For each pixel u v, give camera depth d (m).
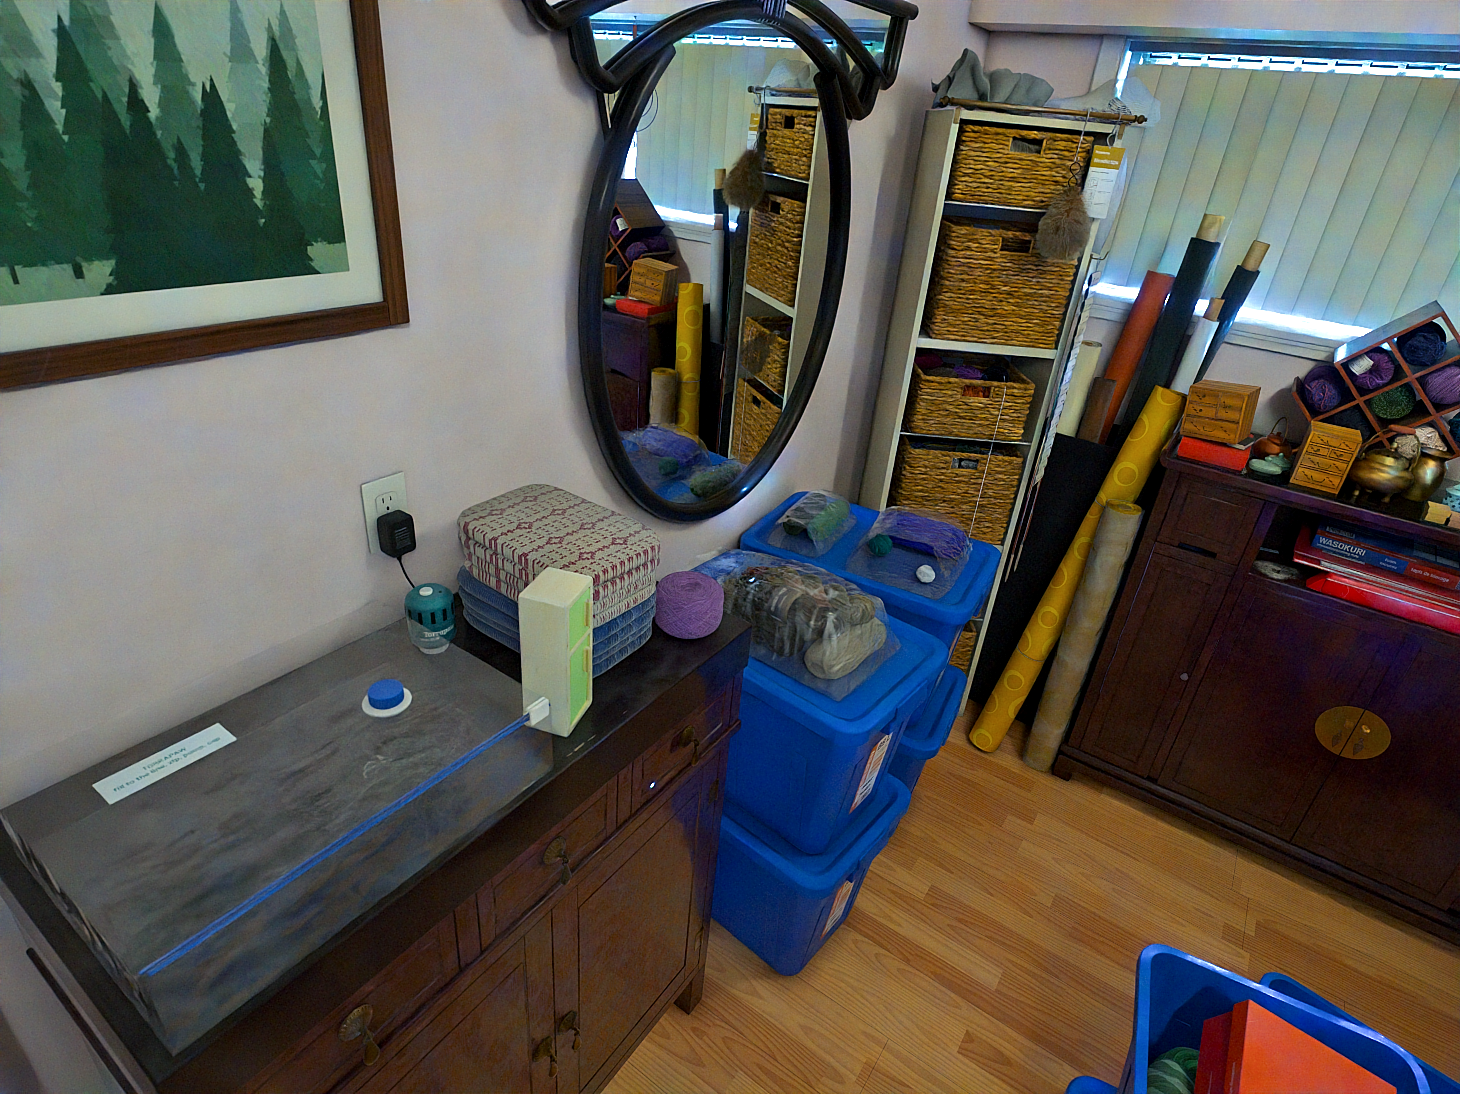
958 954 1.972
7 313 0.768
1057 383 2.594
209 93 0.844
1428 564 1.939
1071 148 1.965
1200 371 2.283
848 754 1.486
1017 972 1.943
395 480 1.202
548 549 1.147
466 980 0.995
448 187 1.121
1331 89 2.097
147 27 0.784
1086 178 2.097
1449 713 1.912
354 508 1.165
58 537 0.873
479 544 1.192
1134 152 2.384
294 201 0.948
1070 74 2.374
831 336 2.241
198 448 0.962
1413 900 2.088
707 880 1.605
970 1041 1.785
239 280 0.927
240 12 0.843
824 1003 1.834
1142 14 2.072
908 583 1.928
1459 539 1.769
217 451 0.981
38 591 0.874
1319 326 2.300
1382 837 2.088
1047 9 2.184
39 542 0.860
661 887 1.431
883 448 2.432
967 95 1.944
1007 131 1.948
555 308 1.359
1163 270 2.449
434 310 1.167
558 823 1.053
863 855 1.703
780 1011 1.808
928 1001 1.859
